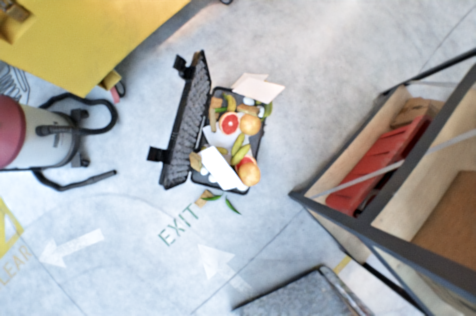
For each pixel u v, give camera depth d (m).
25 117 0.629
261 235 0.967
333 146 0.994
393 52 1.028
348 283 0.952
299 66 1.018
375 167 0.664
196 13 1.034
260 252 0.962
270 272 0.956
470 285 0.188
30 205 0.968
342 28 1.034
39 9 0.399
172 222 0.969
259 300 0.896
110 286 0.947
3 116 0.567
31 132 0.658
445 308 0.389
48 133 0.688
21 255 0.951
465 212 0.334
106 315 0.936
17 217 0.963
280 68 1.016
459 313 0.388
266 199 0.977
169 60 1.017
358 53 1.025
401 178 0.424
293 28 1.031
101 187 0.977
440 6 1.053
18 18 0.394
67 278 0.946
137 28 0.692
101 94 1.005
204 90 0.796
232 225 0.969
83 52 0.593
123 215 0.969
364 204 0.740
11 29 0.407
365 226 0.407
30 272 0.945
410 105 0.795
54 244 0.957
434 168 0.409
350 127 1.000
